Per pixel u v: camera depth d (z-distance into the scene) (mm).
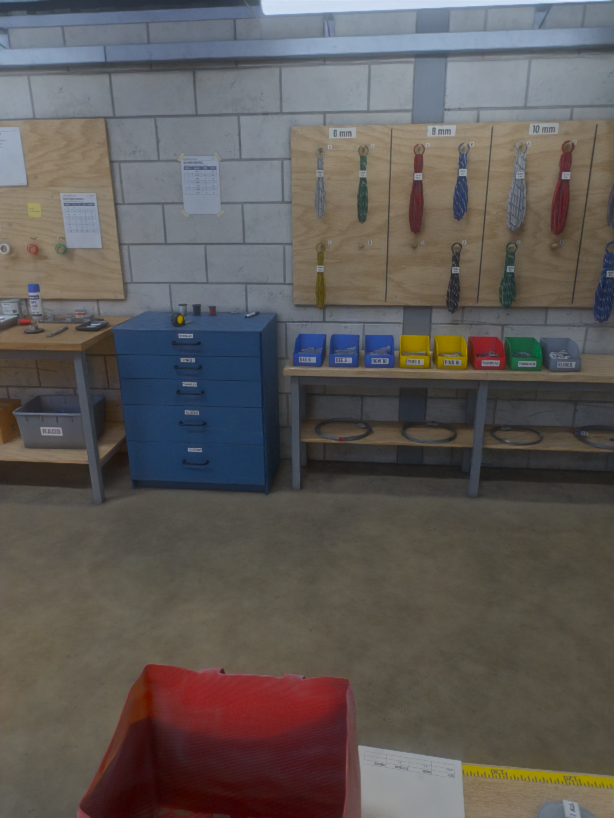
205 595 2500
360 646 2211
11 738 1850
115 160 3277
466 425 3473
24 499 3306
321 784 752
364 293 3348
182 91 3124
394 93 3020
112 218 3363
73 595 2509
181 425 3178
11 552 2816
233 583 2576
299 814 786
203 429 3212
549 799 811
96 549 2833
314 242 3285
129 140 3233
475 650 2186
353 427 3460
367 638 2250
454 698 1980
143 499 3293
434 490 3361
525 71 2926
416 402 3553
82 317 3495
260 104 3103
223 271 3416
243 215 3304
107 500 3287
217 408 3162
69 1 3101
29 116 3249
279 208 3267
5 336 3066
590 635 2254
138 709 729
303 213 3240
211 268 3418
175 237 3380
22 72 3177
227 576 2623
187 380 3127
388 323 3416
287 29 2977
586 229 3113
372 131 3068
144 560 2744
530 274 3218
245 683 737
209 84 3098
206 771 759
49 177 3325
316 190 3125
